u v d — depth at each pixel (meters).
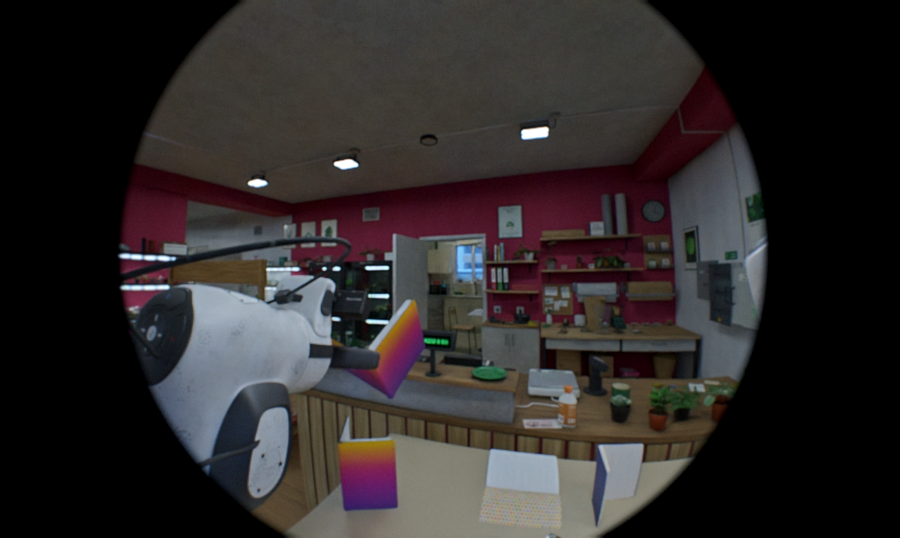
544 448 1.046
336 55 1.579
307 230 4.978
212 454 0.150
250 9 1.134
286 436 0.206
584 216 3.494
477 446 1.135
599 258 3.299
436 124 2.472
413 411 1.245
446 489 0.761
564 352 3.020
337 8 1.239
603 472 0.591
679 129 2.044
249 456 0.163
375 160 3.266
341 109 2.181
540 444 1.063
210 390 0.159
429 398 1.243
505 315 3.753
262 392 0.192
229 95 1.843
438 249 7.646
